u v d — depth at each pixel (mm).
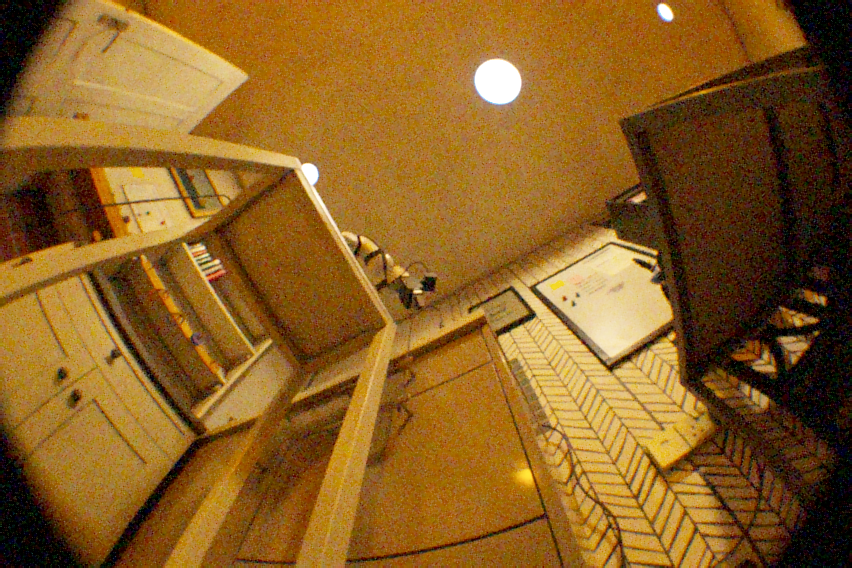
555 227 2145
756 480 290
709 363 501
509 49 1775
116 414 525
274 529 334
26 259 423
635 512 434
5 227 413
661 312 901
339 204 2112
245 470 381
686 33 1590
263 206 599
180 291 1366
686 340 478
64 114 608
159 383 707
